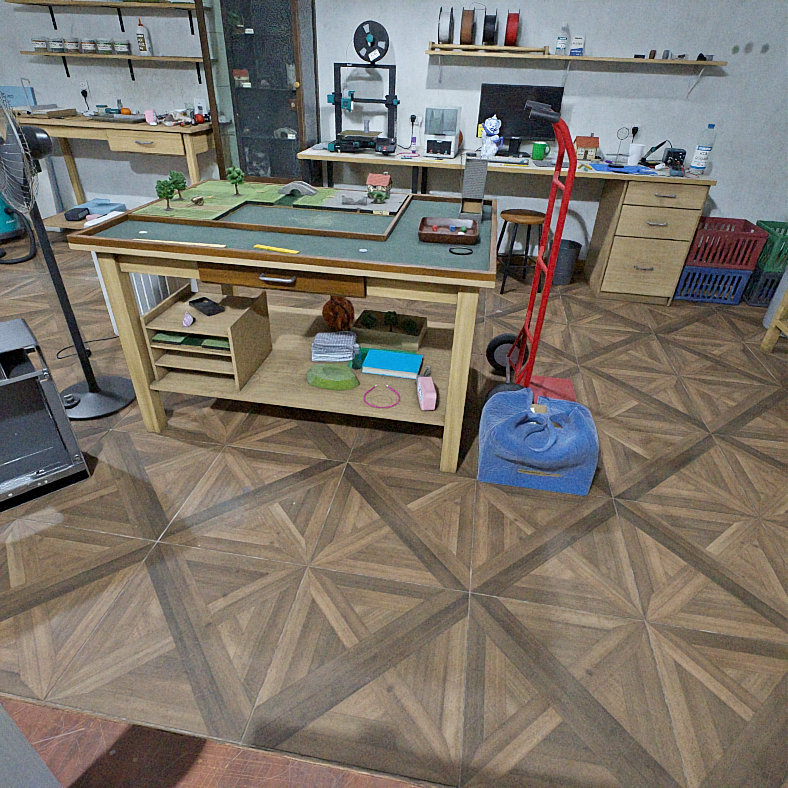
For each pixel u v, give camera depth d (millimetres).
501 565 1552
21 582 1448
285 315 2467
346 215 1967
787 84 3056
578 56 2959
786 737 1177
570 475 1801
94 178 4071
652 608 1446
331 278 1562
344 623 1376
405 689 1238
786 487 1886
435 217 1986
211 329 1810
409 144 3566
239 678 1247
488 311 3123
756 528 1712
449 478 1867
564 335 2881
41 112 3320
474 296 1516
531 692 1242
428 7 3142
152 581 1465
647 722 1194
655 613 1433
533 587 1491
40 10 3501
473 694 1234
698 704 1232
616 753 1138
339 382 1923
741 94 3117
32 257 3617
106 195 4130
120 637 1323
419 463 1930
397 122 3506
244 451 1955
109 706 1184
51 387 1592
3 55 3694
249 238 1684
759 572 1562
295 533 1629
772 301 3045
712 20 2958
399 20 3201
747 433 2160
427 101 3410
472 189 1997
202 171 3901
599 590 1490
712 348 2808
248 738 1138
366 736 1150
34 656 1275
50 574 1473
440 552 1585
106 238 1564
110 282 1696
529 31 3123
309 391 1919
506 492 1816
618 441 2084
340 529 1649
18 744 319
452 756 1122
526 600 1454
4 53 3685
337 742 1138
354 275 1545
